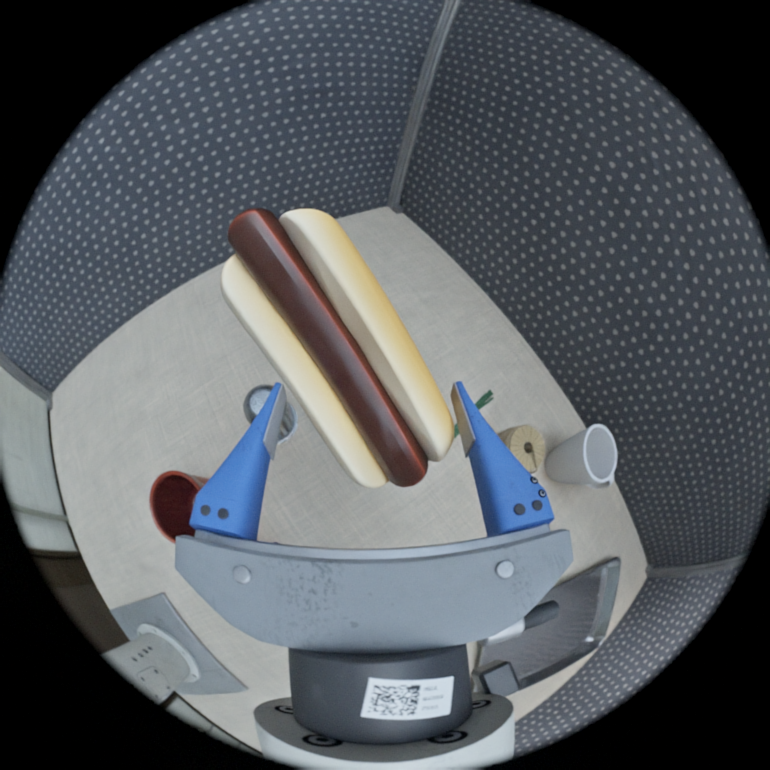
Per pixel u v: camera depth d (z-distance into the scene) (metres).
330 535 0.312
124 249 0.256
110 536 0.214
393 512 0.338
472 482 0.370
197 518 0.072
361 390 0.123
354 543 0.313
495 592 0.056
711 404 0.184
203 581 0.051
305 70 0.193
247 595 0.052
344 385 0.123
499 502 0.086
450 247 0.528
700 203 0.098
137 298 0.347
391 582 0.060
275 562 0.061
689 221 0.130
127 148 0.127
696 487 0.217
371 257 0.504
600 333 0.342
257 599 0.052
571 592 0.307
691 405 0.221
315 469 0.343
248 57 0.123
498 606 0.053
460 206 0.445
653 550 0.318
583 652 0.228
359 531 0.321
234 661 0.189
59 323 0.207
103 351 0.328
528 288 0.426
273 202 0.406
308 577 0.059
